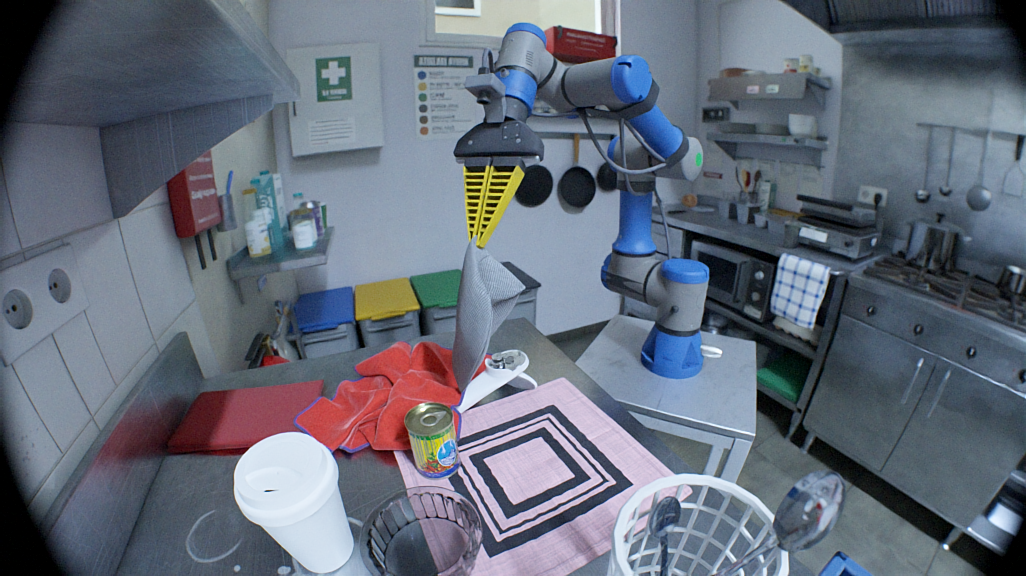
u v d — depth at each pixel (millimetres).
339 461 401
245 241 950
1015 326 575
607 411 498
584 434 455
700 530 307
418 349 601
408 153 1693
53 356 209
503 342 690
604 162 2113
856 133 1420
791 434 1424
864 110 1347
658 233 2008
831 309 1207
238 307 826
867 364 1039
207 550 251
